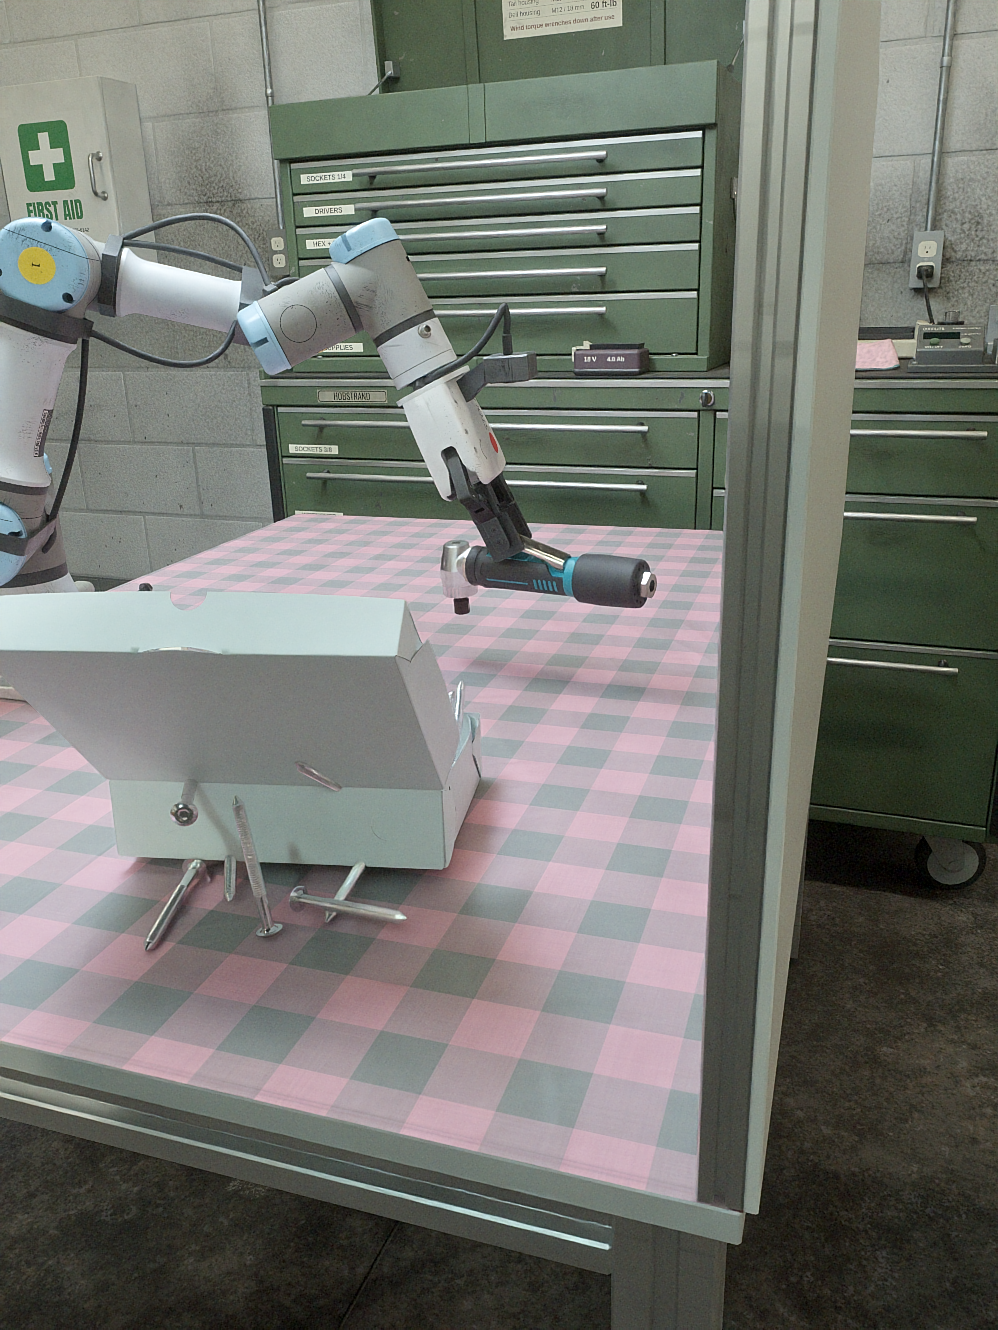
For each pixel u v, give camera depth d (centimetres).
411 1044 53.7
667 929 62.7
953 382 164.1
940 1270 123.5
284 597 54.1
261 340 93.4
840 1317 118.3
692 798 78.6
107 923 65.0
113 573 318.7
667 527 188.6
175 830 69.3
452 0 226.5
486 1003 56.6
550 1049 53.1
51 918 65.7
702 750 86.7
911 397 167.1
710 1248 45.8
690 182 178.2
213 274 274.5
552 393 187.5
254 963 60.6
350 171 198.4
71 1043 54.5
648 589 95.5
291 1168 52.7
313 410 206.0
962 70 203.5
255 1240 130.1
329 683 55.2
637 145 179.2
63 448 310.2
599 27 218.7
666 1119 48.4
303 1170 52.5
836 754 191.0
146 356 96.9
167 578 145.5
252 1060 52.9
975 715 180.0
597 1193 45.5
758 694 35.9
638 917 64.0
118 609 55.0
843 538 178.4
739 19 209.5
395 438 201.9
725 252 191.1
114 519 311.9
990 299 214.1
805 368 32.1
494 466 99.1
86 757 66.1
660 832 73.9
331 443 207.1
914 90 207.3
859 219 83.0
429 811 66.6
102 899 67.6
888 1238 127.9
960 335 171.3
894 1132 143.7
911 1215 130.9
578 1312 119.8
